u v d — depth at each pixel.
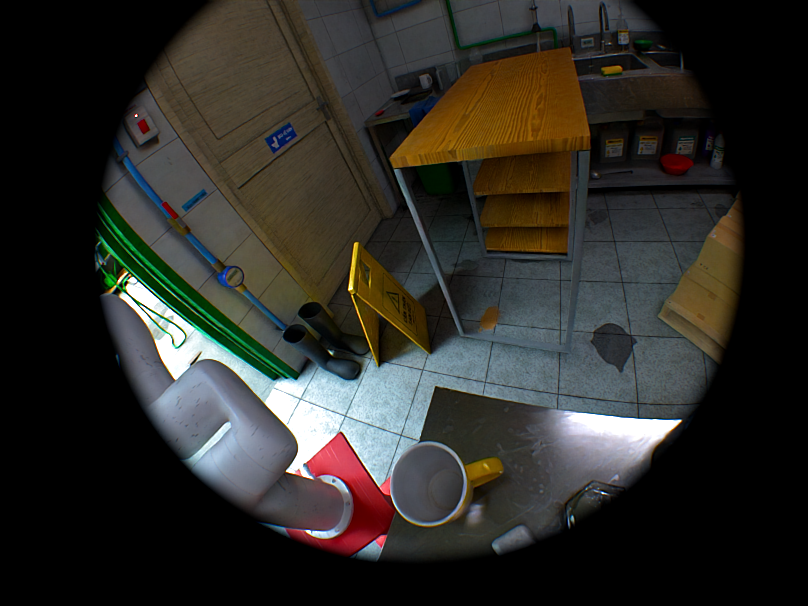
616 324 1.190
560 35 1.748
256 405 0.352
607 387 1.021
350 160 2.048
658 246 1.402
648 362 1.028
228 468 0.286
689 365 0.950
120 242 0.834
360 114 2.003
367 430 1.183
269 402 1.420
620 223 1.605
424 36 2.030
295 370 1.483
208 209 1.085
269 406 1.401
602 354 1.119
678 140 1.574
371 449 1.117
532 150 0.627
